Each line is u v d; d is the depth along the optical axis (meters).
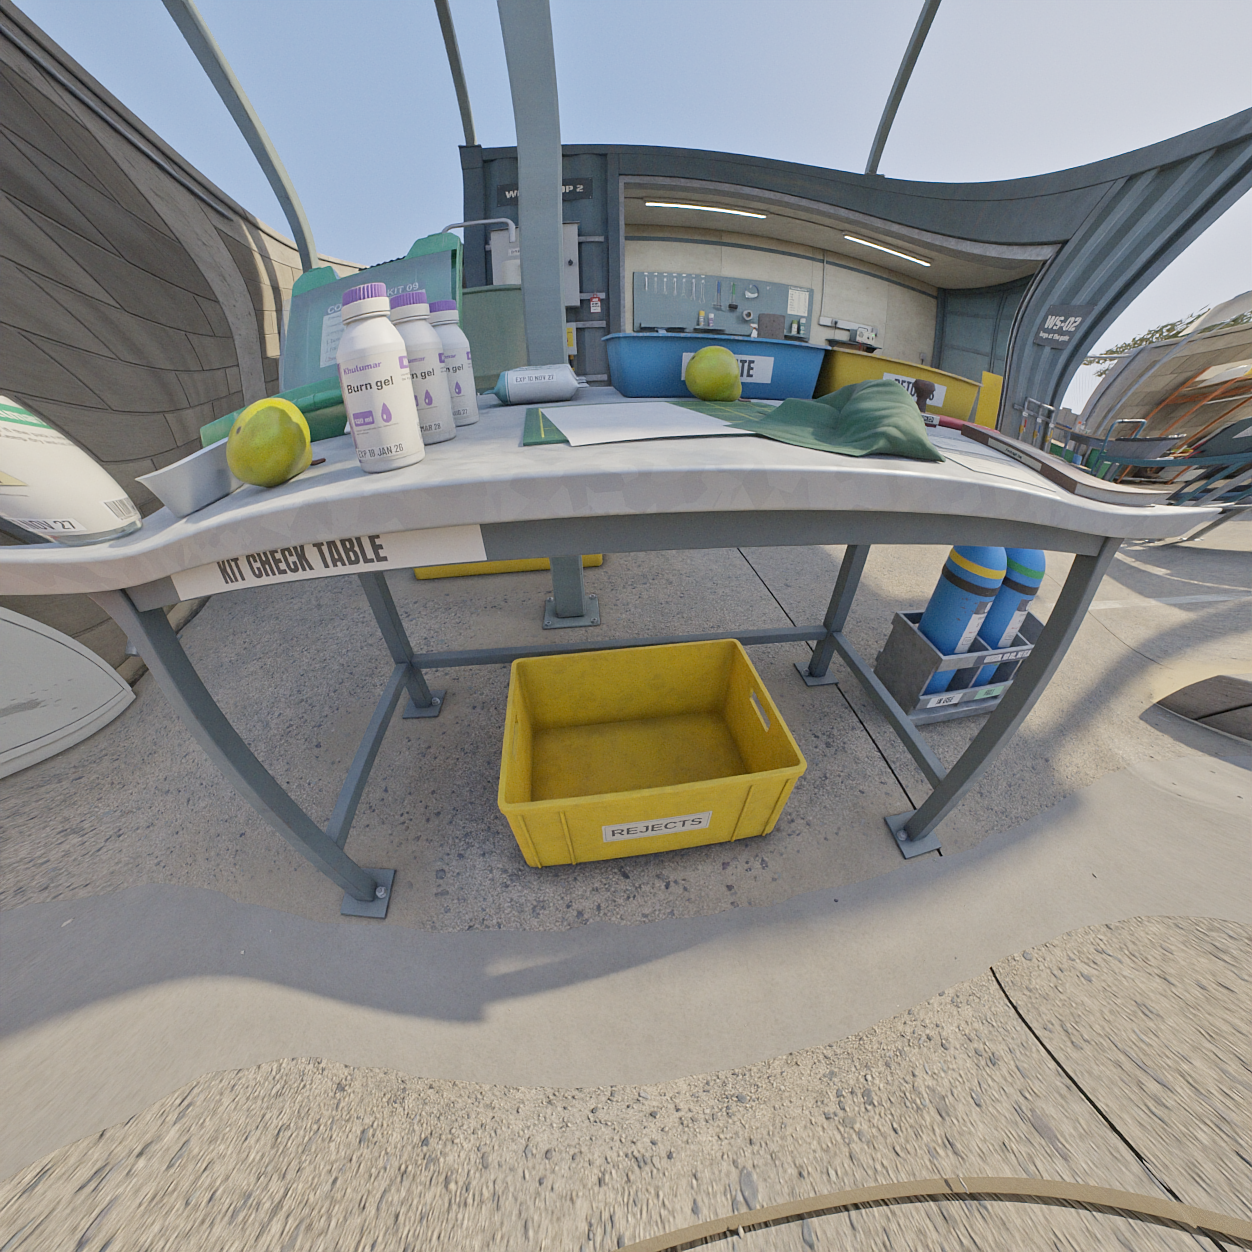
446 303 0.317
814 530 0.298
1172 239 2.287
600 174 1.902
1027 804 0.761
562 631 1.353
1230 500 2.391
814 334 4.567
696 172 1.889
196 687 0.352
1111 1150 0.373
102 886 0.583
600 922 0.666
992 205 1.996
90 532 0.224
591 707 0.981
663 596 1.517
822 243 3.571
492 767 0.932
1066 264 2.241
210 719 0.371
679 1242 0.321
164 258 1.394
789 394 0.543
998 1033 0.423
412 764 0.934
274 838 0.746
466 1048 0.480
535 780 0.892
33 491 0.206
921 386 0.436
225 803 0.793
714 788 0.629
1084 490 0.286
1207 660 1.133
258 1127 0.375
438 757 0.953
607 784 0.883
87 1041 0.444
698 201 2.748
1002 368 3.546
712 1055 0.481
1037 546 0.322
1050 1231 0.341
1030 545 0.321
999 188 1.958
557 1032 0.517
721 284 4.147
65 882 0.595
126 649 1.137
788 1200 0.332
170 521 0.253
